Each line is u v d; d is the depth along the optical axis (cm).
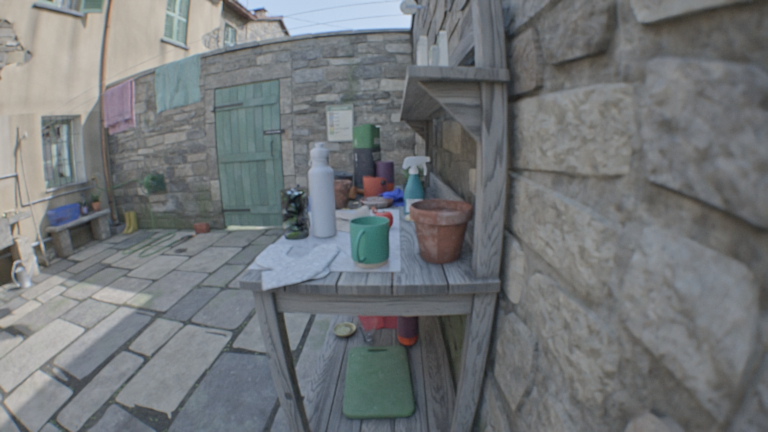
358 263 68.9
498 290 60.4
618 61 24.0
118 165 396.9
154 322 176.4
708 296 13.8
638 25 19.3
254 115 373.7
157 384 120.5
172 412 105.2
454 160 126.3
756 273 9.6
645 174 21.8
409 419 91.2
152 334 162.4
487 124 54.5
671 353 16.7
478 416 75.2
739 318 10.3
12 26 131.6
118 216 419.6
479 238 60.2
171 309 196.3
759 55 7.1
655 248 20.9
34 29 174.0
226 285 242.2
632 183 24.7
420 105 97.3
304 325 189.8
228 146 384.9
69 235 286.2
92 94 330.3
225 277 257.5
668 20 14.9
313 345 169.2
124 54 384.5
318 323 192.4
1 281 171.3
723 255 13.0
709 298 13.7
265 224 409.6
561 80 37.1
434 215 65.3
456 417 73.5
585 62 30.3
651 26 17.5
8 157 185.7
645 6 16.7
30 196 231.6
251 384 133.5
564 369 35.4
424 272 66.1
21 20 143.0
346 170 387.6
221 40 761.3
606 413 24.6
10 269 190.0
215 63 357.2
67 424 71.6
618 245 27.3
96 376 111.2
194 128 380.6
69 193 308.9
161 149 388.1
